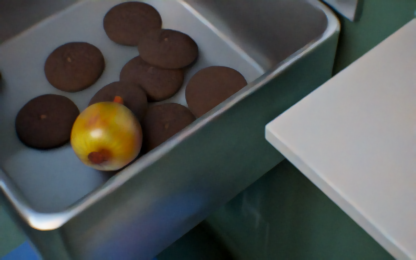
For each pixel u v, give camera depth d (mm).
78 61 756
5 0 759
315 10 610
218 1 754
